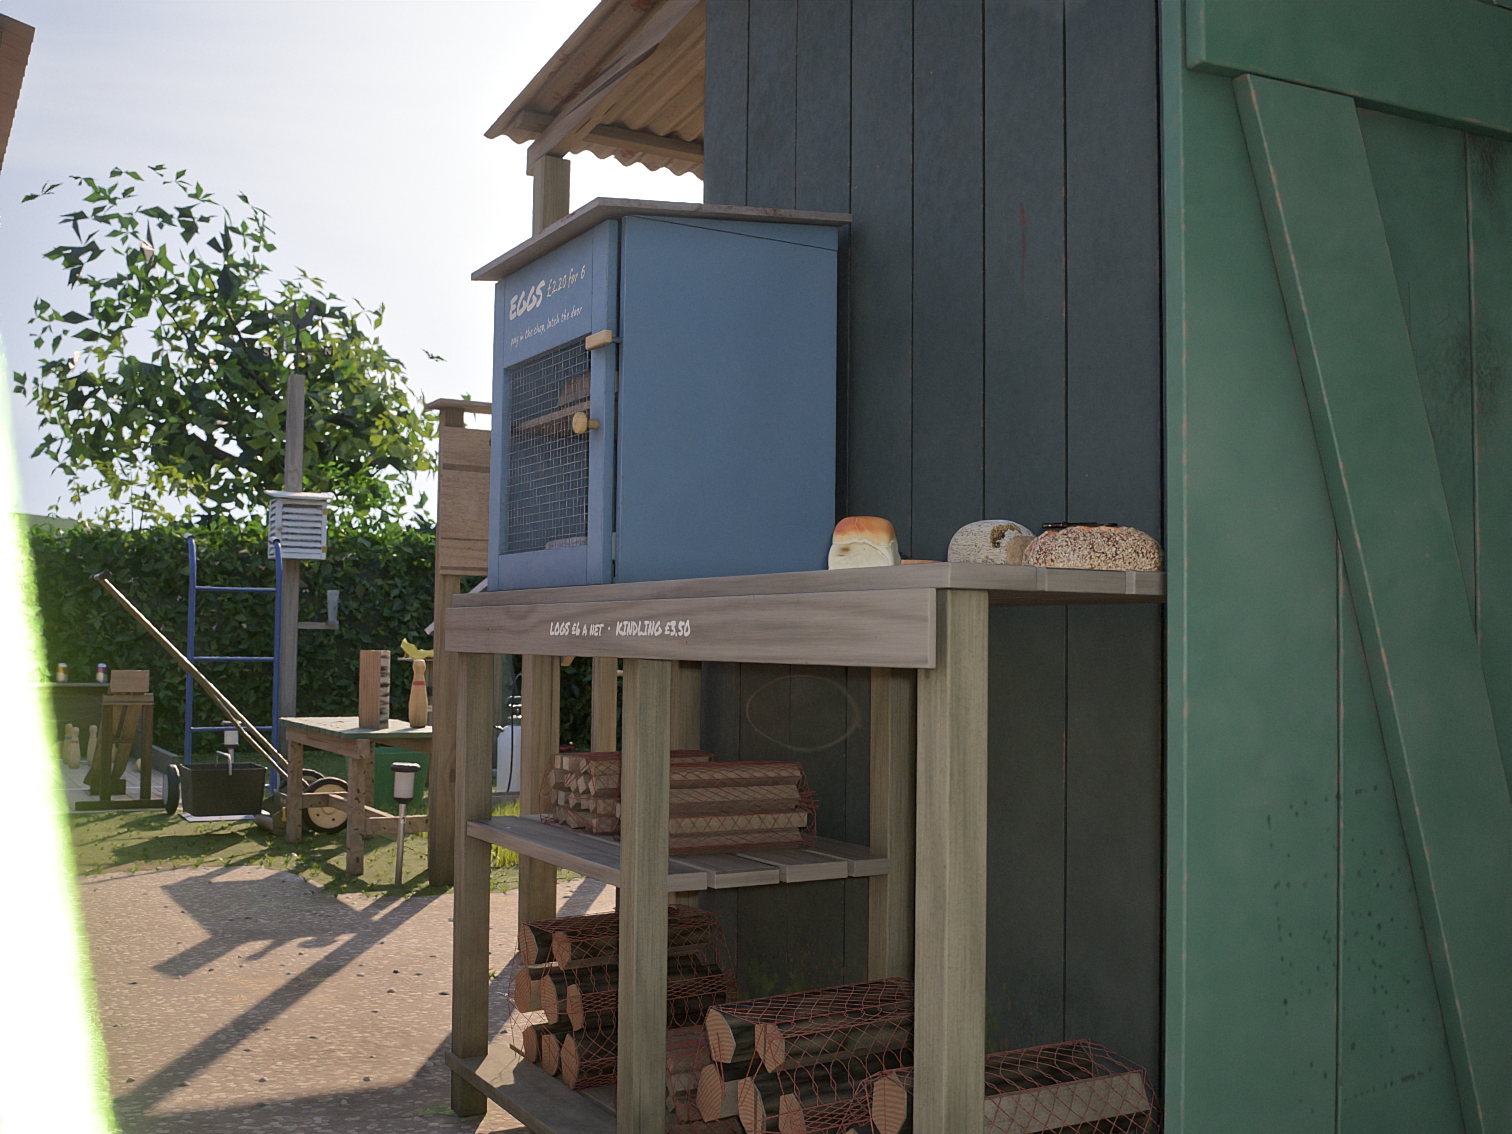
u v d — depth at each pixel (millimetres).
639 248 2003
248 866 4686
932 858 1270
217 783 5350
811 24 2311
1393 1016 1065
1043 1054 1551
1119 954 1669
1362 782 1061
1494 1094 1078
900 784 1960
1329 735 1050
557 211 3531
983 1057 1266
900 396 2073
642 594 1755
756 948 2353
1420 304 1106
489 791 2299
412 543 10144
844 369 2196
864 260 2162
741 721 2421
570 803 2225
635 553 1982
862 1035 1693
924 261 2035
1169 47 1034
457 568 4424
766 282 2103
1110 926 1683
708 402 2048
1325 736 1049
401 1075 2465
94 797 6527
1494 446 1131
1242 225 1039
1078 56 1781
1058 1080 1541
